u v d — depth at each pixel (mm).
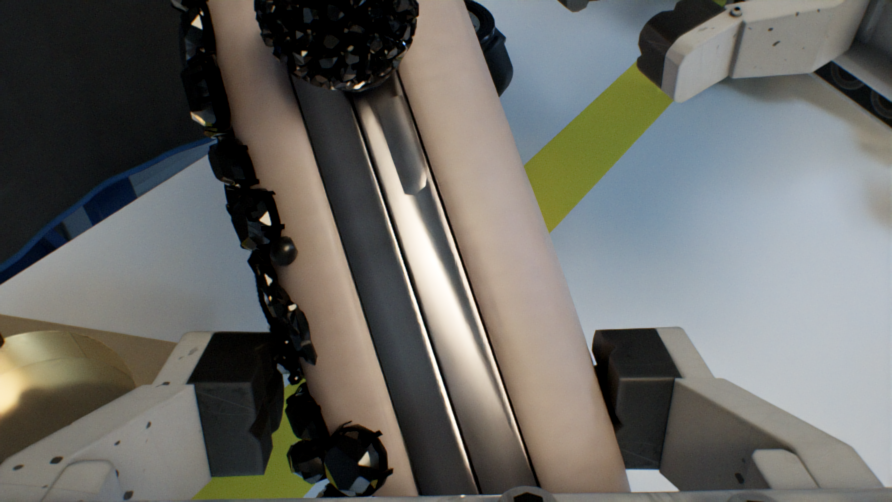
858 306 346
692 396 98
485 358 97
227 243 339
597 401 102
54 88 304
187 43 109
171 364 103
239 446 104
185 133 371
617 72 460
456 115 105
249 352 106
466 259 100
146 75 334
